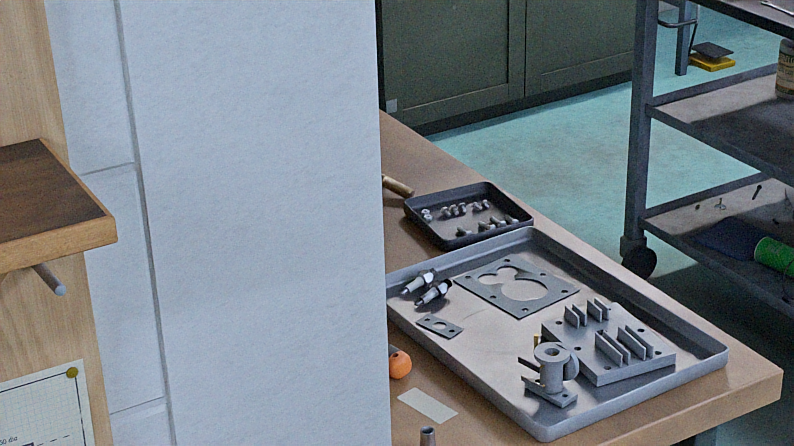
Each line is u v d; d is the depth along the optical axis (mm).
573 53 4603
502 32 4411
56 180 835
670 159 4278
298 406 1128
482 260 1887
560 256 1885
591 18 4583
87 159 941
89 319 971
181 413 1068
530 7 4419
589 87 4786
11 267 768
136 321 1013
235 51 967
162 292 1015
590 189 4104
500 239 1907
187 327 1039
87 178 951
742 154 3118
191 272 1021
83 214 792
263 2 963
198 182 994
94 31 907
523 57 4487
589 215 3952
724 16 5468
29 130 891
